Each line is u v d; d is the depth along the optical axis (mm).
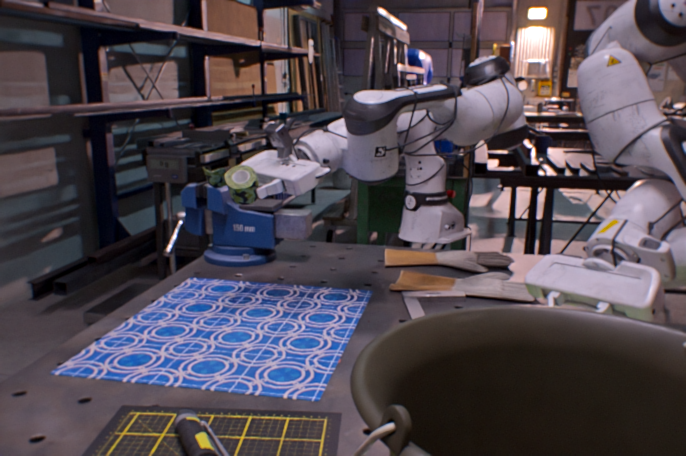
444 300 1323
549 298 998
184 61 5814
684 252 1006
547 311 607
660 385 556
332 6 11390
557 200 7129
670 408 549
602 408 588
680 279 1032
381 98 1176
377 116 1161
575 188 3010
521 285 1372
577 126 11147
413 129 1705
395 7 11259
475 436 602
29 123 3866
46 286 3525
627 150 1051
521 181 3049
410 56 7855
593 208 6703
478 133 1317
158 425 839
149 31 4176
